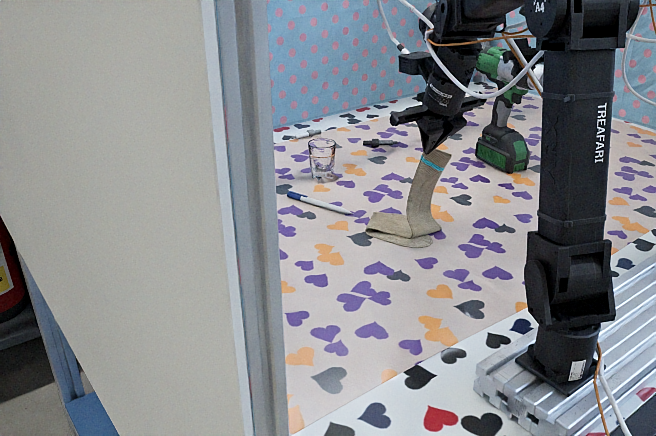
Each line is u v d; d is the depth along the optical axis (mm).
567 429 586
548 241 604
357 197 1120
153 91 250
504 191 1146
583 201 582
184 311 304
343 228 1016
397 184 1169
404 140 1384
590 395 622
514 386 636
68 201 478
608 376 657
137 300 380
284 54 1395
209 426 329
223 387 288
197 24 199
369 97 1600
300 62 1430
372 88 1594
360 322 798
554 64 566
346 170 1236
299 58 1424
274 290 262
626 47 930
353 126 1469
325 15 1421
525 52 956
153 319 361
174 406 383
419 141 1378
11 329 1611
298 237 994
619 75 1484
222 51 205
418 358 735
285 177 1207
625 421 646
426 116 897
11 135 647
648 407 663
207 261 255
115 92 293
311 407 666
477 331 780
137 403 487
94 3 282
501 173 1219
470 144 1361
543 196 611
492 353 743
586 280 600
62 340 1265
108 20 272
